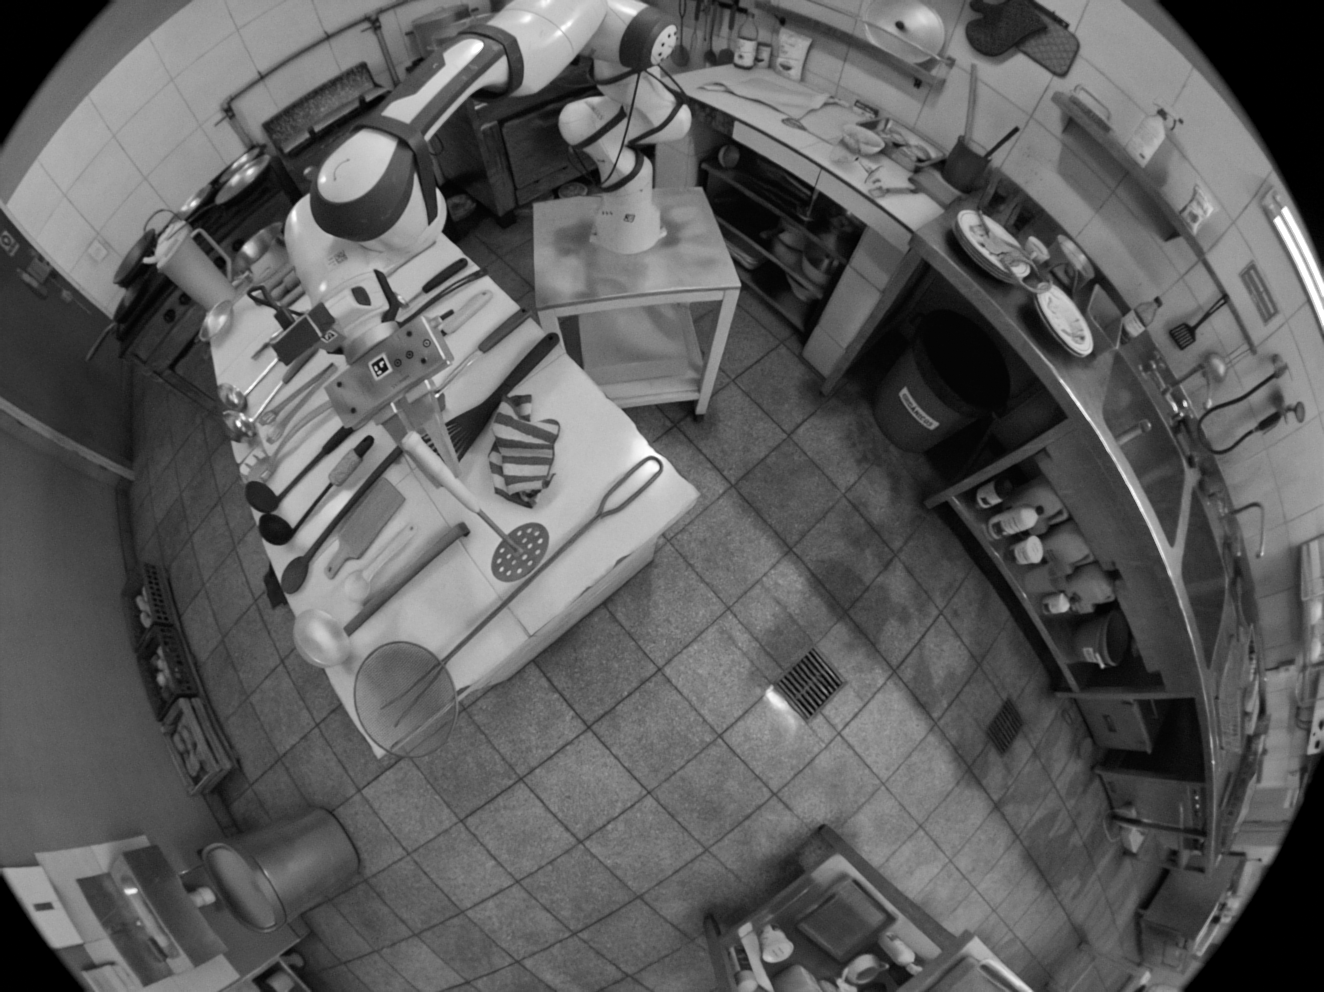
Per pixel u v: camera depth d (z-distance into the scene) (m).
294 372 0.771
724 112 1.033
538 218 1.019
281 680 1.384
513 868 1.222
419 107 0.250
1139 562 0.714
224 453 1.654
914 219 0.901
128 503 1.598
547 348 0.754
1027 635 1.396
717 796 1.298
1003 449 1.616
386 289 0.378
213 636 1.418
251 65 0.701
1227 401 0.450
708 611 1.464
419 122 0.255
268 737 1.315
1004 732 1.295
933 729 1.324
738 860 1.228
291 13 0.606
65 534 0.967
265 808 1.221
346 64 1.045
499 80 0.288
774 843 1.241
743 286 1.819
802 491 1.569
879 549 1.510
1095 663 1.176
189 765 1.091
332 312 0.315
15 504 0.600
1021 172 0.781
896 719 1.344
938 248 0.817
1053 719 1.285
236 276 0.810
